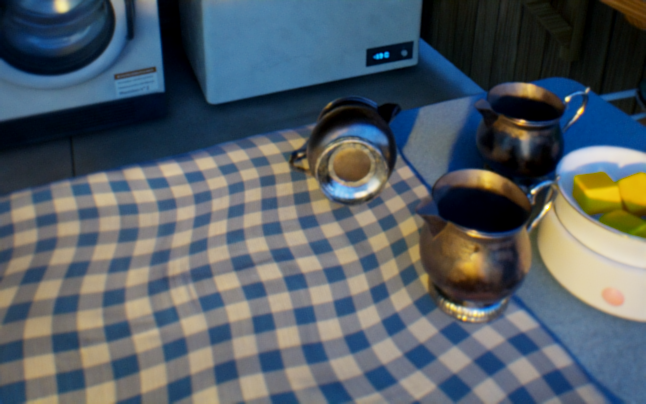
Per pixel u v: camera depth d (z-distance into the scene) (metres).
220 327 0.452
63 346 0.436
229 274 0.495
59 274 0.489
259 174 0.607
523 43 2.174
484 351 0.444
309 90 2.477
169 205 0.563
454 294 0.445
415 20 2.548
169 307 0.465
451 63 2.615
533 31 2.118
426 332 0.456
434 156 0.646
